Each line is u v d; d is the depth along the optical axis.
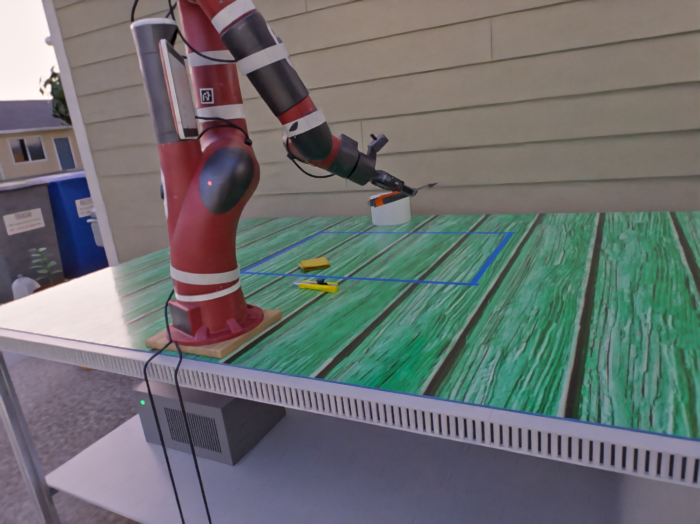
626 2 1.629
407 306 1.122
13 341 1.237
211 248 0.982
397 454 1.523
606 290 1.080
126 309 1.328
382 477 1.434
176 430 1.633
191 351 1.003
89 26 2.662
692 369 0.749
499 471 1.403
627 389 0.719
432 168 2.079
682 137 1.673
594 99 1.752
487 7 1.807
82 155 2.984
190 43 1.098
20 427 1.511
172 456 1.641
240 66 0.990
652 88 1.669
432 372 0.829
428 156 2.074
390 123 2.102
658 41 1.624
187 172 0.969
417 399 0.762
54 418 2.418
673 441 0.609
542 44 1.766
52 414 2.458
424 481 1.400
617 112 1.731
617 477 1.331
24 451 1.515
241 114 1.154
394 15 1.960
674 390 0.704
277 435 1.687
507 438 0.688
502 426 0.690
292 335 1.040
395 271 1.379
